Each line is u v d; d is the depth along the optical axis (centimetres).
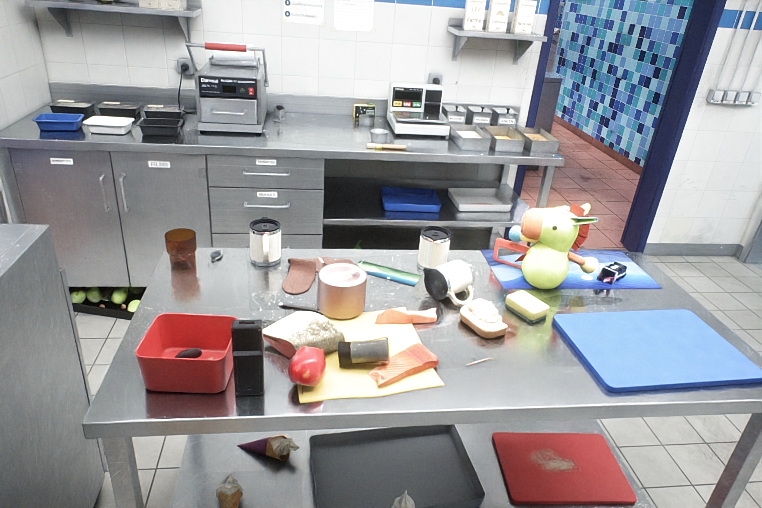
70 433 160.6
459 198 316.3
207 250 161.0
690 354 130.5
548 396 115.7
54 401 149.9
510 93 325.9
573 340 131.9
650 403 116.4
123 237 265.2
